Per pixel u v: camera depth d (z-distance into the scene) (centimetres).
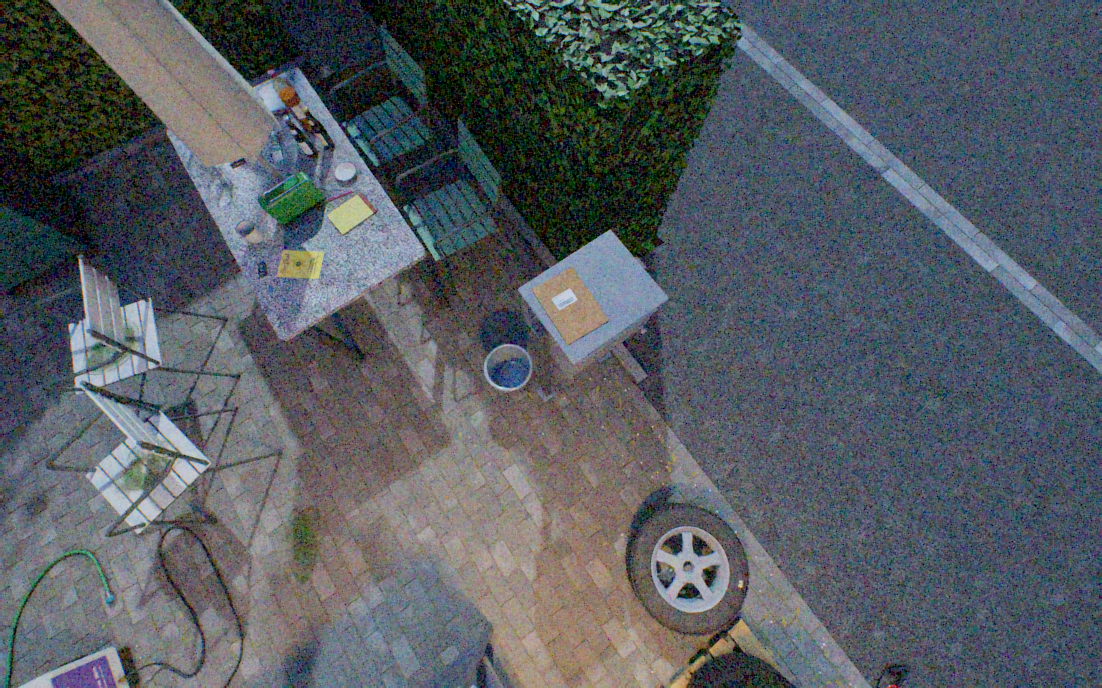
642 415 250.8
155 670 214.6
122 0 119.0
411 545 230.9
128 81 135.3
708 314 269.0
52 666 215.3
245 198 207.4
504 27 164.2
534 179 234.1
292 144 216.6
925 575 226.0
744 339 264.1
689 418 250.2
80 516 235.6
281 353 262.4
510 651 216.5
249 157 166.6
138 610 222.3
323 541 231.6
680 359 260.5
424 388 255.8
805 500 237.0
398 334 265.7
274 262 197.4
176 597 224.1
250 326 267.5
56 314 211.0
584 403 252.9
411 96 299.9
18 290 275.1
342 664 215.1
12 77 248.5
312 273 195.5
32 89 257.1
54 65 253.3
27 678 213.8
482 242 284.2
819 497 237.4
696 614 204.9
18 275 261.2
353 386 256.3
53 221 256.7
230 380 257.6
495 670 198.5
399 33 288.9
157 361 213.6
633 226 238.1
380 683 212.8
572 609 221.9
